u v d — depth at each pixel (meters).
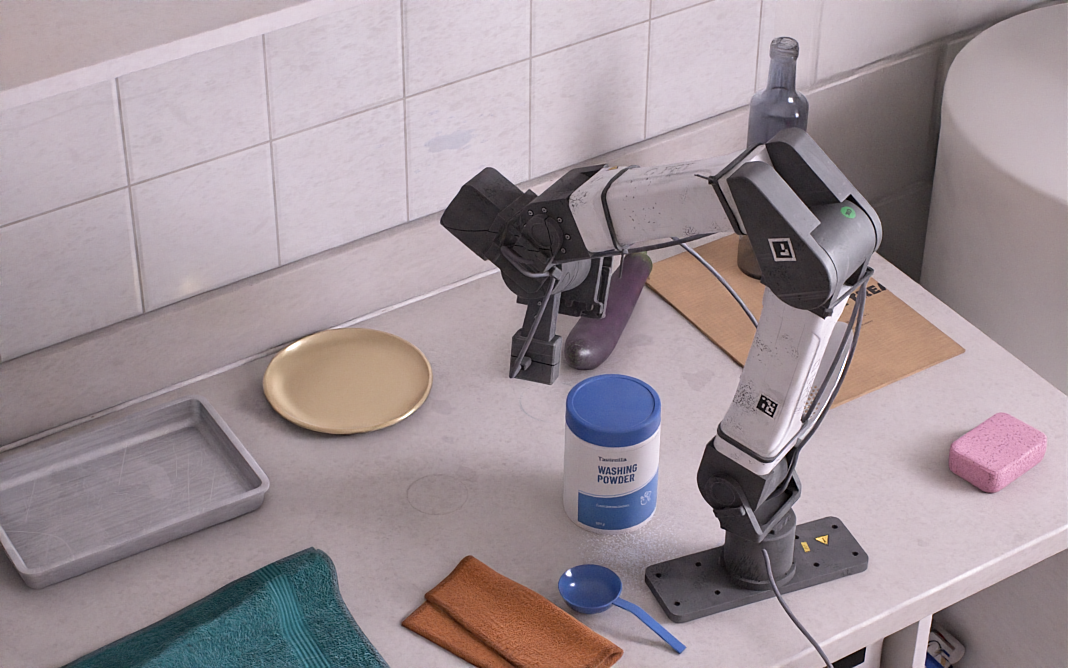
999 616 2.516
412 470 2.228
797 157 1.866
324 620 2.052
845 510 2.187
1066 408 2.313
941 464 2.242
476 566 2.101
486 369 2.355
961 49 2.759
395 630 2.053
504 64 2.362
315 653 2.022
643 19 2.437
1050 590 2.421
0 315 2.177
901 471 2.233
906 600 2.090
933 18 2.701
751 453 1.992
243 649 2.018
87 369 2.254
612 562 2.127
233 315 2.322
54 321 2.216
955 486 2.216
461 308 2.438
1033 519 2.179
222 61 2.165
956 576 2.116
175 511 2.171
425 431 2.275
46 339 2.222
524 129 2.425
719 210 1.880
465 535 2.154
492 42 2.338
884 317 2.425
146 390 2.310
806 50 2.609
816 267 1.828
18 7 1.923
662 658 2.029
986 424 2.245
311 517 2.172
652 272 2.486
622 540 2.151
